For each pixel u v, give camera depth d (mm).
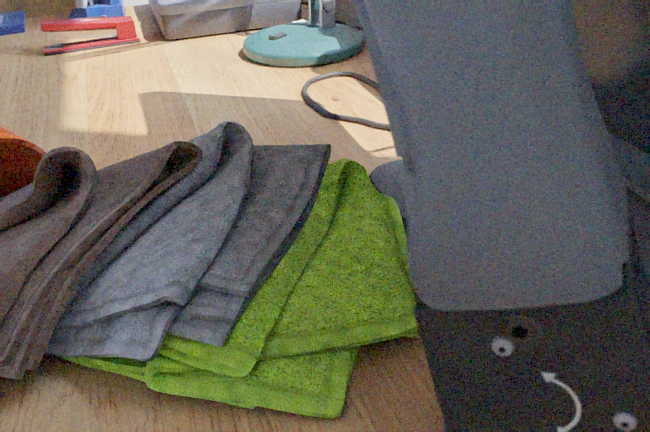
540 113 157
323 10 903
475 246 176
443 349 199
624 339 175
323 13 904
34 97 805
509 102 158
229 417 347
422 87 164
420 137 172
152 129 697
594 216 164
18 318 366
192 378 357
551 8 151
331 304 389
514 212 168
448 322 194
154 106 757
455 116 164
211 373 359
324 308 386
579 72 171
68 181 508
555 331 182
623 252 170
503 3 148
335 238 448
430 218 179
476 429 210
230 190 432
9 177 507
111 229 396
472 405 206
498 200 169
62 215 404
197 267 372
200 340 353
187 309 364
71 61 931
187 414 350
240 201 423
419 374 367
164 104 761
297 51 851
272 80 816
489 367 196
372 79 800
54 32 958
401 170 556
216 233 395
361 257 431
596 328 176
